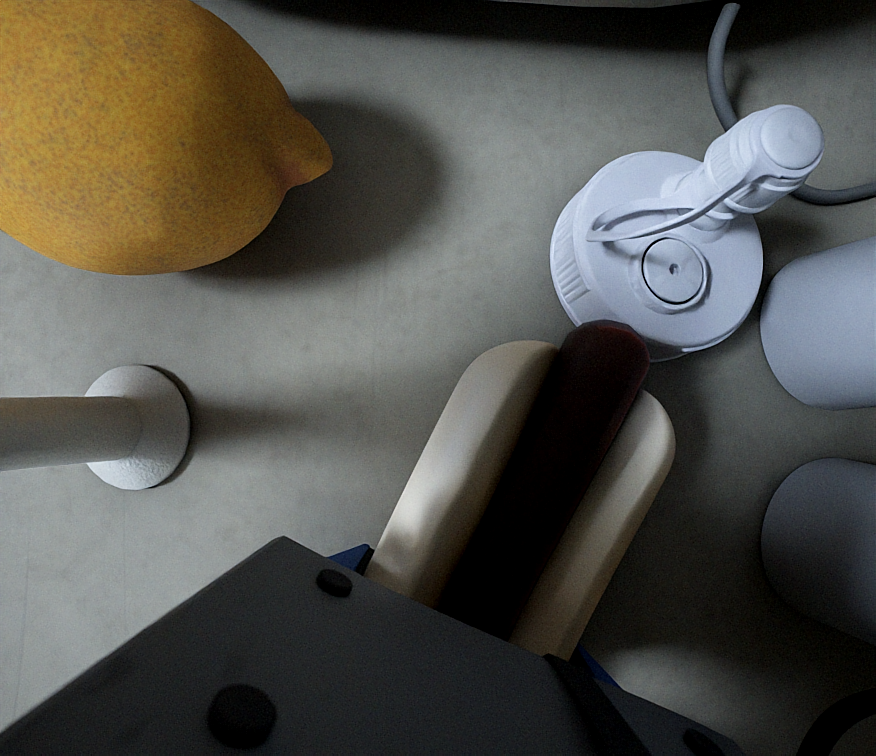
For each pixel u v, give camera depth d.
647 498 0.109
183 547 0.146
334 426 0.151
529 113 0.160
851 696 0.140
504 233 0.157
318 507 0.149
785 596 0.148
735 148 0.101
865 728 0.151
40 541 0.144
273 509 0.148
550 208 0.158
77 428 0.107
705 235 0.131
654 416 0.110
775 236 0.161
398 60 0.159
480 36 0.161
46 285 0.149
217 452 0.149
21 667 0.141
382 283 0.154
